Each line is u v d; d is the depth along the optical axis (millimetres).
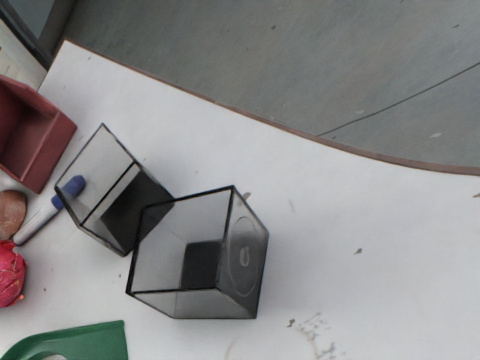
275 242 325
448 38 990
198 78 1420
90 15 1959
